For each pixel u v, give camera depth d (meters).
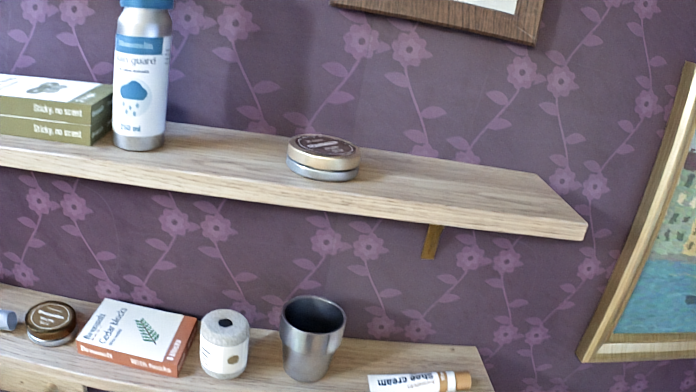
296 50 0.558
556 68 0.580
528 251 0.680
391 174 0.534
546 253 0.683
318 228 0.646
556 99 0.596
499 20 0.537
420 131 0.603
